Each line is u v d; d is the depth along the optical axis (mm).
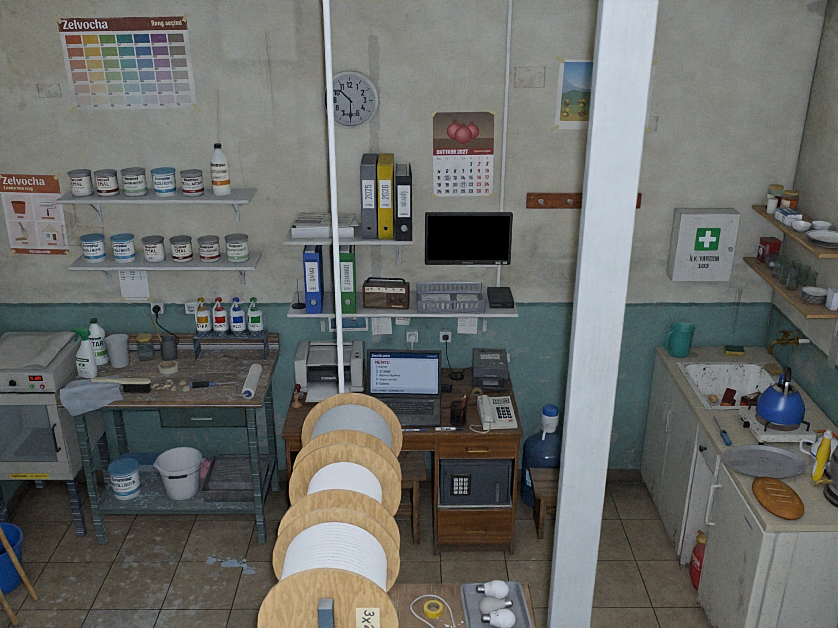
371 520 1894
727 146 4075
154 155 4068
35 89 3937
